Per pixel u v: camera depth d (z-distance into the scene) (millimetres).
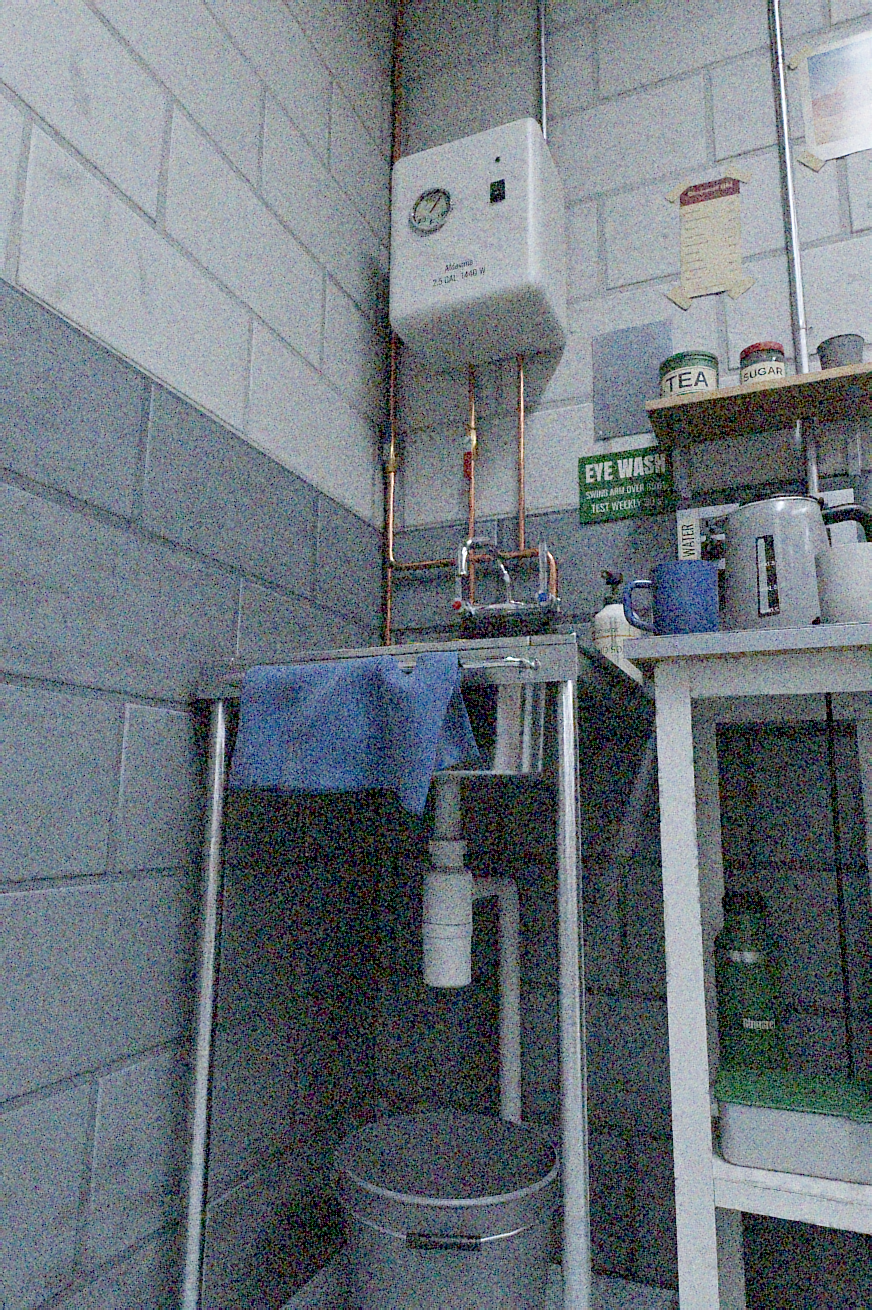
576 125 1611
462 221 1434
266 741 919
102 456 956
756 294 1413
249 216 1263
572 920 830
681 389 1310
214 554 1132
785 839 1252
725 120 1490
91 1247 869
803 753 1263
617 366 1487
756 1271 1173
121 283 1001
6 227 855
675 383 1319
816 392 1234
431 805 1488
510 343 1510
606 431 1474
